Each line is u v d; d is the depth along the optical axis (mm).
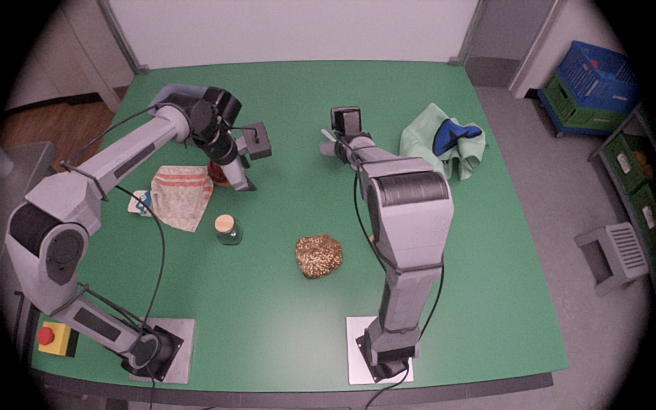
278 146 891
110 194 809
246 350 621
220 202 796
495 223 769
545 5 1679
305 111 962
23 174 765
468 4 904
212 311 660
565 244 1640
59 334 571
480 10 893
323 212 783
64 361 592
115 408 1229
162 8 887
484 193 814
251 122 938
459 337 634
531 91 2187
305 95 999
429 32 998
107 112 2159
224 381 591
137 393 574
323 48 1053
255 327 644
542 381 586
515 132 2062
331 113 698
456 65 1083
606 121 1842
